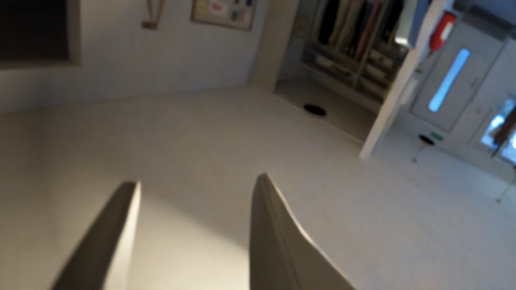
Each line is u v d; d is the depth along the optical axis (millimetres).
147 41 1881
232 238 1338
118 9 1629
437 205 2646
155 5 1814
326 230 1666
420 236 2061
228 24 2449
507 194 4019
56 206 1106
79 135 1469
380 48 3964
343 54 4424
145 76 1991
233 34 2579
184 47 2168
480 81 4183
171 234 1224
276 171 1956
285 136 2472
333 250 1554
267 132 2390
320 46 4457
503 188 4197
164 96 2168
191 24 2126
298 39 3732
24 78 1370
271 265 62
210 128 2062
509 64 3973
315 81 4694
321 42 4006
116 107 1800
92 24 1545
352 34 4148
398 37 1420
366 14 3656
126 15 1685
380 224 1963
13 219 984
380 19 3573
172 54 2102
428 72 4255
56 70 1490
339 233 1694
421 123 4578
